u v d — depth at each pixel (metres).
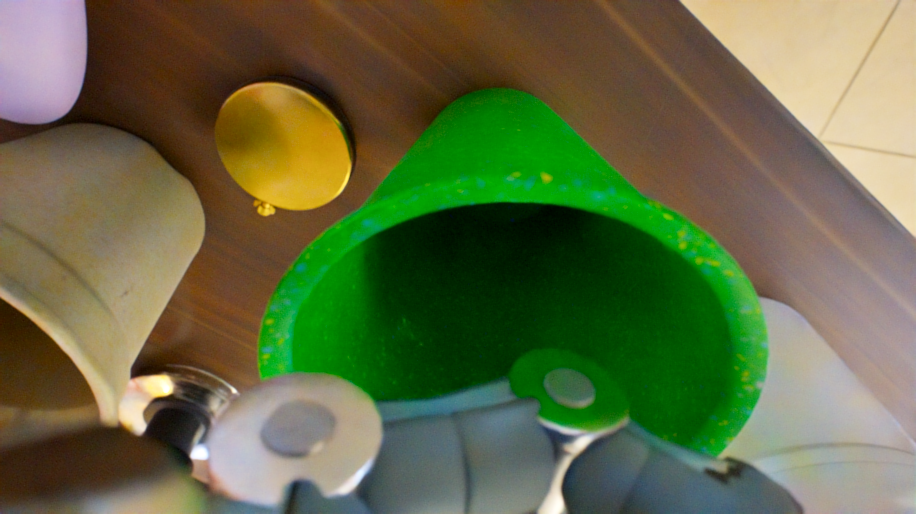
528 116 0.112
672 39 0.148
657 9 0.143
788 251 0.188
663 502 0.054
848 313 0.204
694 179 0.173
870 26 1.074
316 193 0.170
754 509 0.052
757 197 0.176
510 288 0.155
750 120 0.161
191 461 0.226
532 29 0.148
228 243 0.196
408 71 0.156
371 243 0.120
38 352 0.168
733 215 0.181
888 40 1.088
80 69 0.139
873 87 1.145
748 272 0.195
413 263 0.145
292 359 0.086
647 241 0.105
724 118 0.161
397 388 0.119
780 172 0.170
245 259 0.201
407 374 0.123
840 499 0.129
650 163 0.170
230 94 0.154
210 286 0.209
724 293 0.072
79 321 0.117
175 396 0.235
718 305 0.076
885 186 1.283
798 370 0.163
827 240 0.185
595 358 0.124
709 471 0.057
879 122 1.190
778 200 0.177
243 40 0.153
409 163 0.093
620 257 0.125
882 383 0.227
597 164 0.086
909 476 0.128
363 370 0.112
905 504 0.129
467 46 0.151
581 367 0.068
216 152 0.174
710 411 0.089
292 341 0.083
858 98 1.161
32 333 0.171
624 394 0.064
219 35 0.152
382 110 0.163
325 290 0.093
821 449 0.136
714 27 1.087
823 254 0.189
